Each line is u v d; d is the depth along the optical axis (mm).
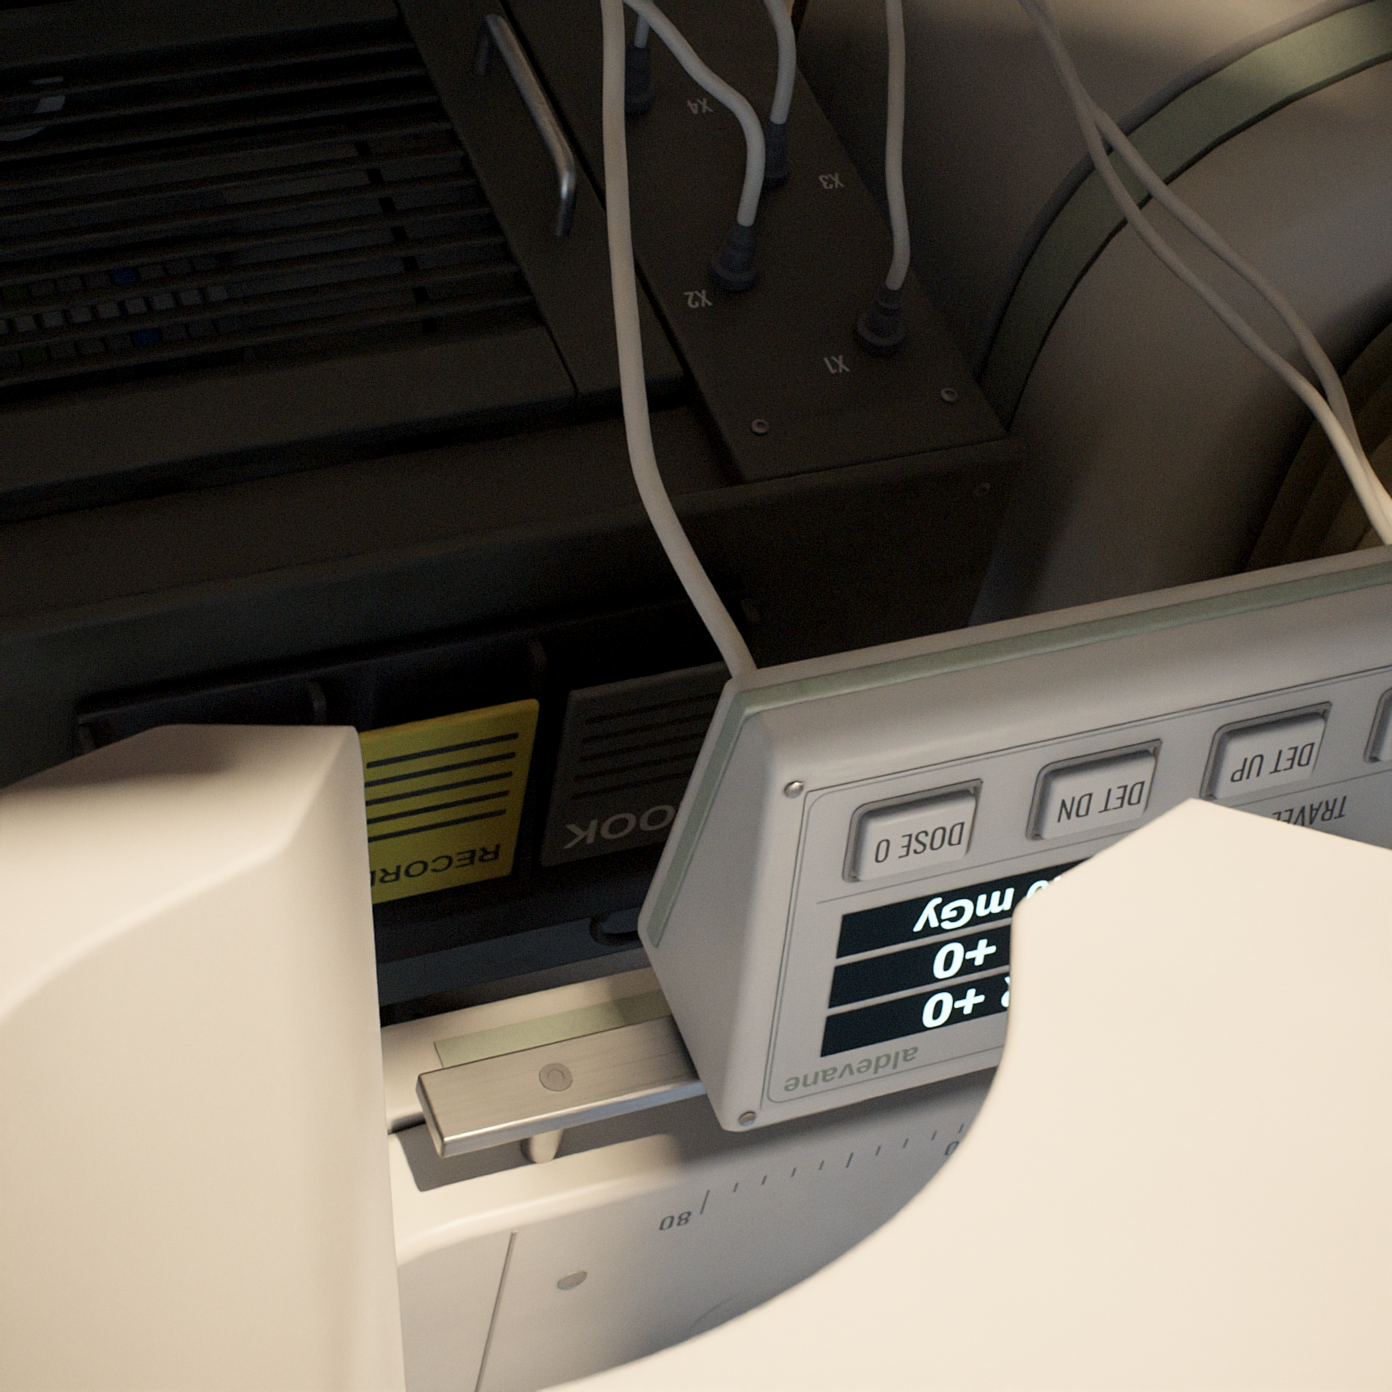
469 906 1382
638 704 1319
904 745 865
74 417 1281
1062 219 1471
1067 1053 137
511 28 1479
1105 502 1474
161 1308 158
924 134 1557
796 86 1490
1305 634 912
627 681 1311
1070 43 1477
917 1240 122
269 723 1289
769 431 1345
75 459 1267
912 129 1566
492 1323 1011
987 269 1518
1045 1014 141
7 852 159
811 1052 930
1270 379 1411
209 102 1418
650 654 1351
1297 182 1390
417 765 1294
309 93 1598
